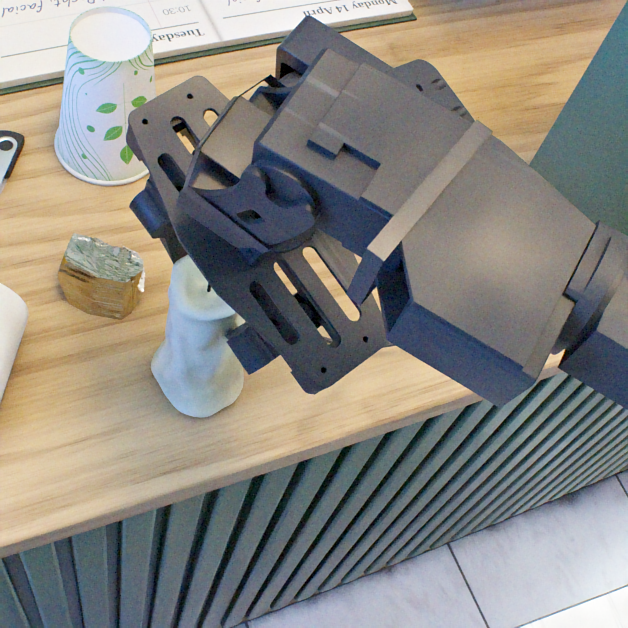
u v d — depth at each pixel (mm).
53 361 566
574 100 639
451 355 278
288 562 901
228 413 571
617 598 607
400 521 953
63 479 528
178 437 556
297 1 771
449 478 860
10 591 609
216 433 562
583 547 1384
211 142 327
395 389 603
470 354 270
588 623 594
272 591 1013
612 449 1134
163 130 396
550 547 1373
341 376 392
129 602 779
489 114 758
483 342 263
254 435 567
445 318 264
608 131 615
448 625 1281
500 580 1331
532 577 1343
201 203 326
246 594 966
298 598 1143
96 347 577
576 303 273
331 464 648
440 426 679
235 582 884
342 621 1256
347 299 633
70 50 568
